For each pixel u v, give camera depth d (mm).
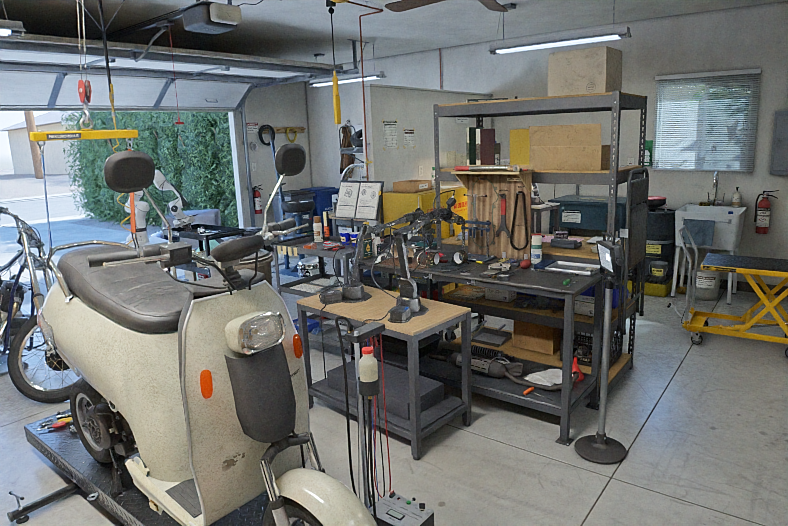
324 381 3419
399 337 2711
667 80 5491
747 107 5104
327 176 8711
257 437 1574
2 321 4075
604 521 2289
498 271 3081
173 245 1457
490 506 2423
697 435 2905
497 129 6773
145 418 1813
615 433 2970
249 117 7855
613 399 3354
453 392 3543
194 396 1508
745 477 2523
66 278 2043
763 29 4922
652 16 5383
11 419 3343
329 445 2971
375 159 5127
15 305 4022
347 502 1508
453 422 3167
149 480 1783
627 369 3696
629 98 3104
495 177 3394
